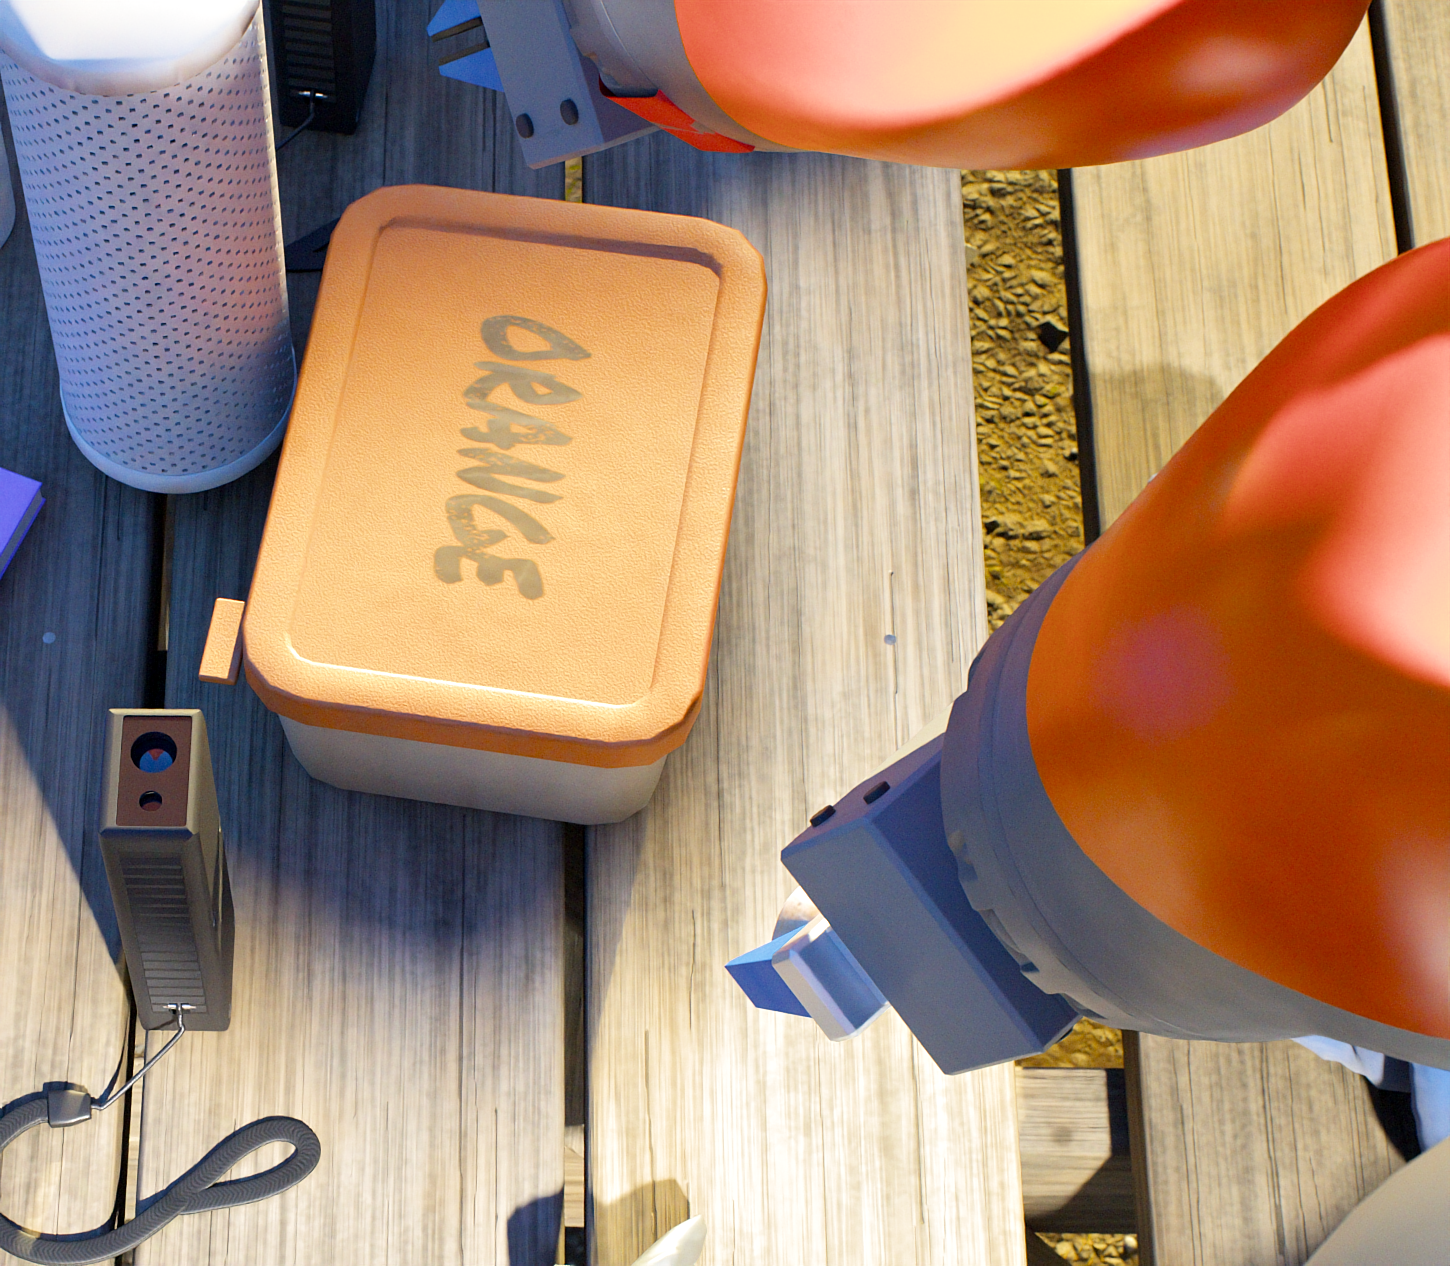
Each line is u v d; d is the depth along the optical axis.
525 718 0.920
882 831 0.699
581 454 0.957
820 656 1.002
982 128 0.650
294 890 0.980
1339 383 0.528
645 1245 0.927
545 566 0.942
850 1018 0.742
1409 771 0.507
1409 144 1.455
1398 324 0.523
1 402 1.058
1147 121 0.640
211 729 1.004
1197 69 0.625
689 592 0.934
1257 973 0.580
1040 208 1.975
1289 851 0.538
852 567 1.014
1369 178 1.449
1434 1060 0.574
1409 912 0.529
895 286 1.056
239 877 0.983
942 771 0.667
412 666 0.931
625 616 0.934
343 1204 0.938
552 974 0.964
